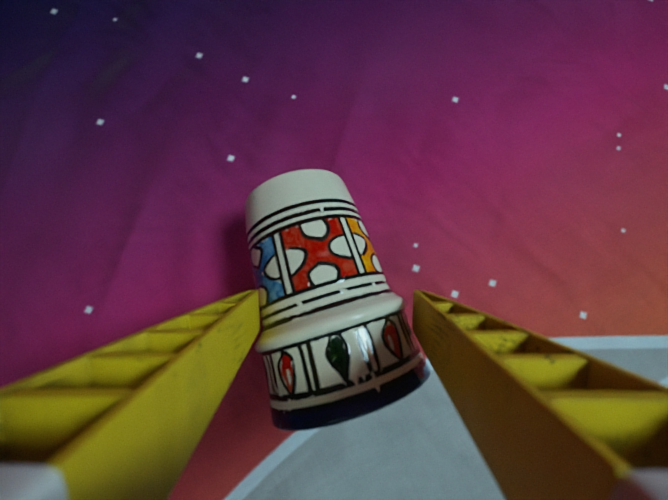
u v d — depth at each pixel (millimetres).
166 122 216
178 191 209
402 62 230
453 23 237
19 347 190
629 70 235
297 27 232
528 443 57
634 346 203
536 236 212
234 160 213
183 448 72
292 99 222
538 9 241
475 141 222
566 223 214
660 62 238
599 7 244
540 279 208
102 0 230
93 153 211
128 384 74
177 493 180
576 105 229
